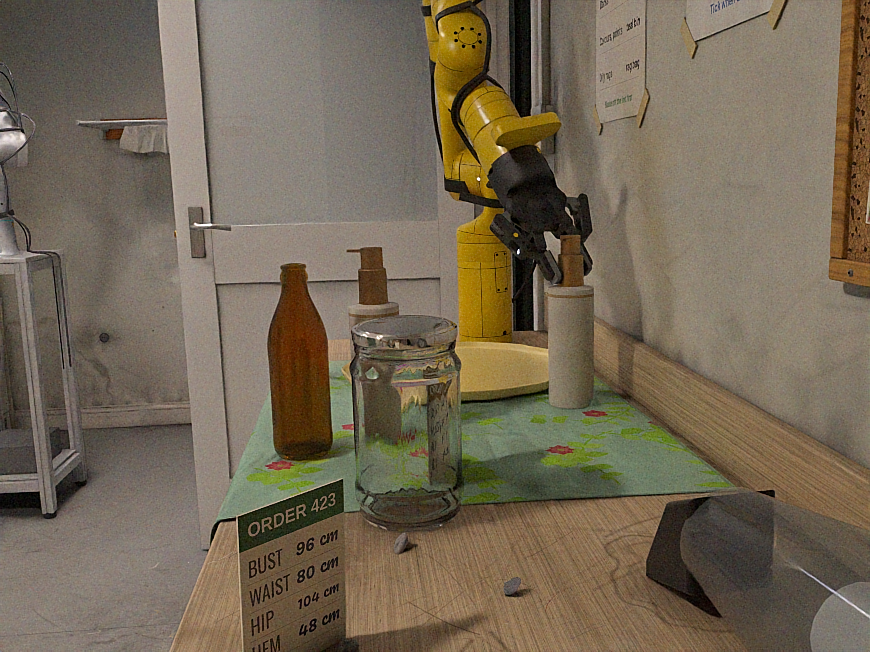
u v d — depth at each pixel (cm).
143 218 400.4
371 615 56.2
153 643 217.5
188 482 334.8
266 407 107.9
